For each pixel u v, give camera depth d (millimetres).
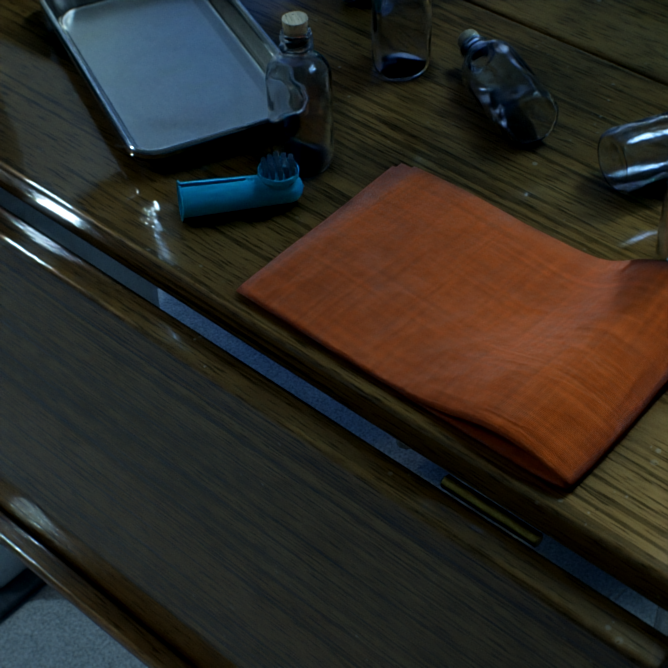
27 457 1058
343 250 803
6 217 887
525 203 842
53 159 886
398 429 731
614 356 716
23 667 1485
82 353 884
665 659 645
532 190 850
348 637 843
